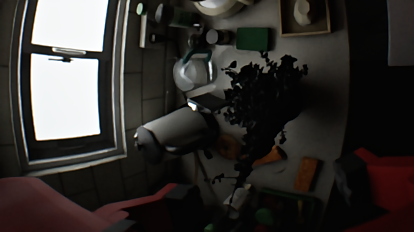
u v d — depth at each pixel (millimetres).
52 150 252
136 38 523
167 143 339
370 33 834
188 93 569
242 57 487
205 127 445
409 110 529
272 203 254
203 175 438
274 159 330
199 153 475
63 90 364
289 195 262
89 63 458
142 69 519
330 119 302
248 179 354
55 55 342
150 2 592
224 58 521
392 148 503
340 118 289
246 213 302
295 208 239
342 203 512
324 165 262
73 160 261
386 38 762
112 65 471
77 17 423
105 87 478
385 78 710
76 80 408
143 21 531
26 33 282
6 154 123
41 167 182
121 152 392
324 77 344
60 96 350
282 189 290
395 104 609
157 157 309
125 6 533
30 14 299
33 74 299
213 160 439
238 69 484
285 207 255
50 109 310
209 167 437
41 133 257
